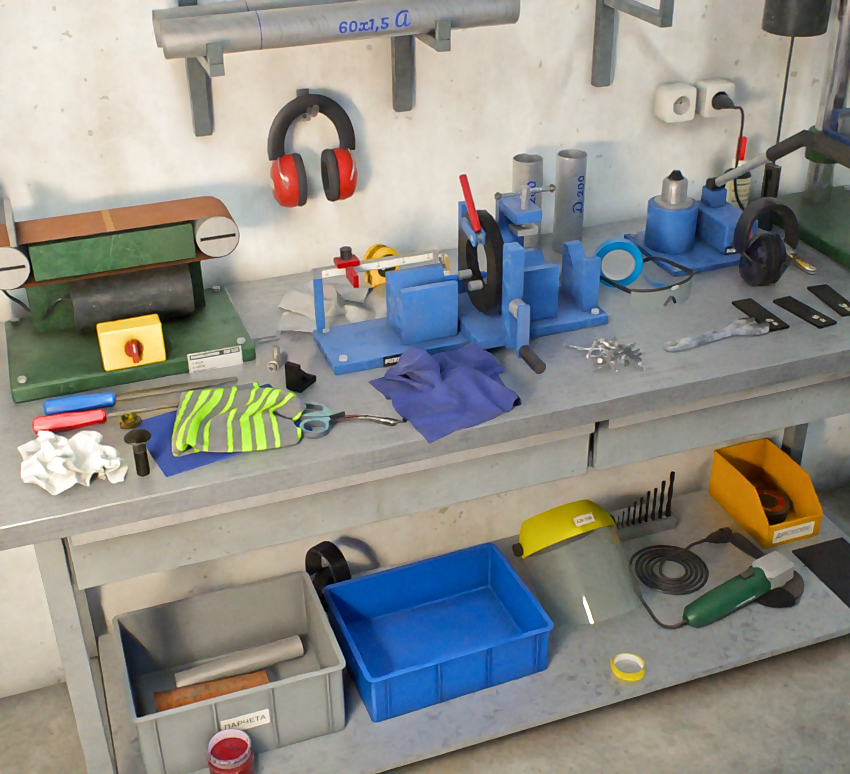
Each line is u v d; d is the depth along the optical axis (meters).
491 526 2.750
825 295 2.100
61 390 1.837
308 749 2.153
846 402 2.056
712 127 2.415
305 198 2.083
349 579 2.418
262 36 1.794
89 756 1.861
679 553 2.619
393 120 2.161
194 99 1.990
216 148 2.071
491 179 2.294
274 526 1.751
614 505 2.859
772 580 2.448
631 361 1.890
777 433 2.935
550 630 2.421
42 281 1.837
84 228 1.833
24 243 1.784
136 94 1.976
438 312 1.922
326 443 1.709
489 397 1.801
